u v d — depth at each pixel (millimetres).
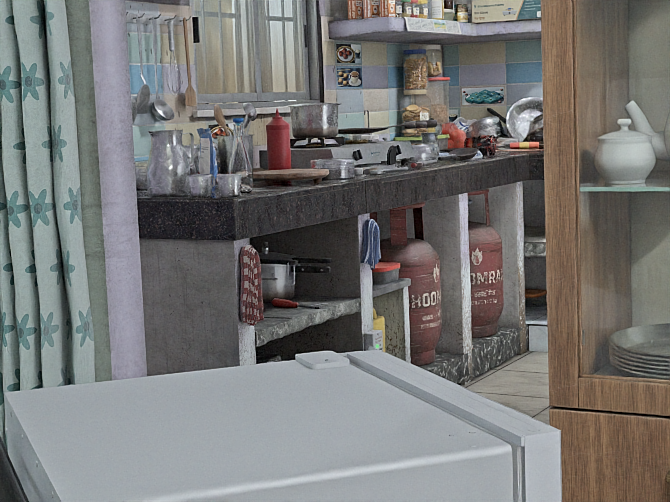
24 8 2620
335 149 4407
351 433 1523
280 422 1589
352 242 4203
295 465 1398
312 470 1377
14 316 2739
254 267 3575
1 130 2699
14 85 2653
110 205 2734
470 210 5524
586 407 1836
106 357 2753
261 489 1344
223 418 1621
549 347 1852
